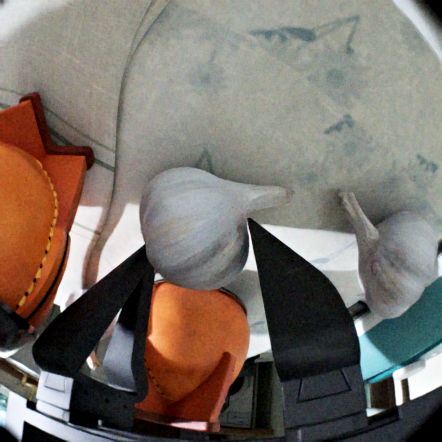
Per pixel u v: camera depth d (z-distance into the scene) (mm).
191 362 136
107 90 109
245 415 1569
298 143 121
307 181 133
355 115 106
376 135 111
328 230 153
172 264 93
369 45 84
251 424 1556
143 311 116
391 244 108
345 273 178
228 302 169
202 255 93
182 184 107
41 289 76
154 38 95
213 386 130
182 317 149
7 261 65
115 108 115
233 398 1622
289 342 52
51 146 122
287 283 71
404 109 98
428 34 311
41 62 99
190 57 100
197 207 99
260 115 114
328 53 91
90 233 174
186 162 134
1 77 102
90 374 1315
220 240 96
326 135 116
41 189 90
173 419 122
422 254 97
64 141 129
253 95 109
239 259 109
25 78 104
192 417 120
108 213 163
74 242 183
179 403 131
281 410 1601
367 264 121
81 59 99
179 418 121
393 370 189
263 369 2043
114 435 53
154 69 104
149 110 118
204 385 134
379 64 88
